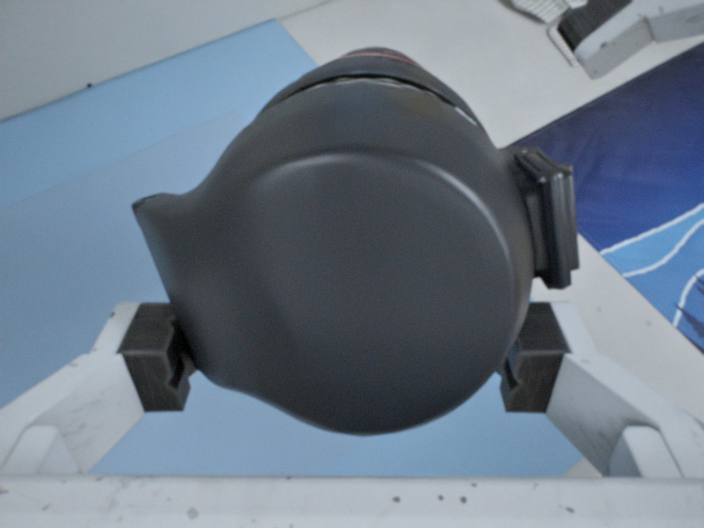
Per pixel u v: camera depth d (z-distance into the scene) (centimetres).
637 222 67.8
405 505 6.9
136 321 11.1
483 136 9.2
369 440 53.1
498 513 6.8
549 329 10.7
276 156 7.8
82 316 57.8
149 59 75.8
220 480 7.4
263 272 8.5
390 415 9.1
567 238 9.3
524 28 84.8
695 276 64.4
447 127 8.3
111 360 10.2
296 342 8.8
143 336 10.8
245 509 6.9
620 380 9.5
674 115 77.2
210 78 75.6
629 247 65.9
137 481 7.4
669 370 58.6
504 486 7.2
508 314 8.3
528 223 9.1
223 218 8.3
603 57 14.8
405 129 7.9
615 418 9.5
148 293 59.5
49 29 65.0
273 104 11.6
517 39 83.4
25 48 65.1
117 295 59.2
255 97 74.4
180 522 6.8
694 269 64.9
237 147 8.7
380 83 9.8
